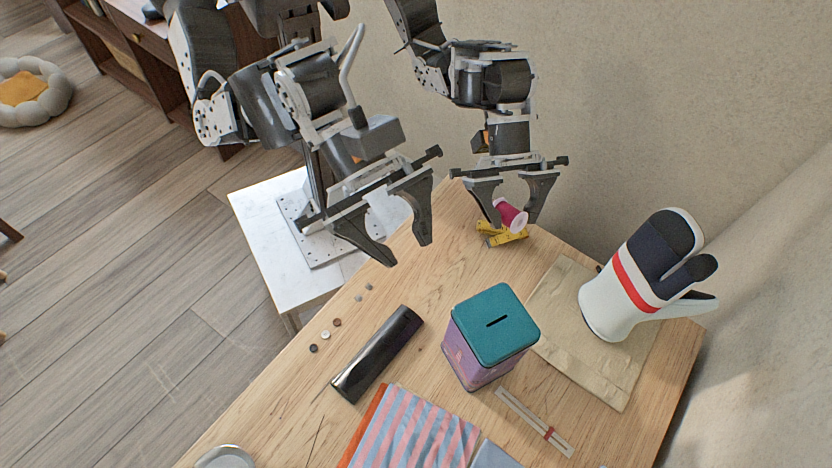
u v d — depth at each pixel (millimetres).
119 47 1774
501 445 737
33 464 1318
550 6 1112
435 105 1596
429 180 486
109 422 1389
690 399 810
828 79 880
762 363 669
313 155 997
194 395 1447
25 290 1583
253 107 504
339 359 790
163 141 1970
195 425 1403
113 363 1479
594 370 808
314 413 741
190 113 1946
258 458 702
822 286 648
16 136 1925
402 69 1574
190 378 1473
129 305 1583
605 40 1087
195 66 592
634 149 1239
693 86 1037
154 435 1380
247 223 1239
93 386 1439
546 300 877
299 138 506
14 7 2354
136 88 2039
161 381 1462
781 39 882
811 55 871
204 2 603
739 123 1032
